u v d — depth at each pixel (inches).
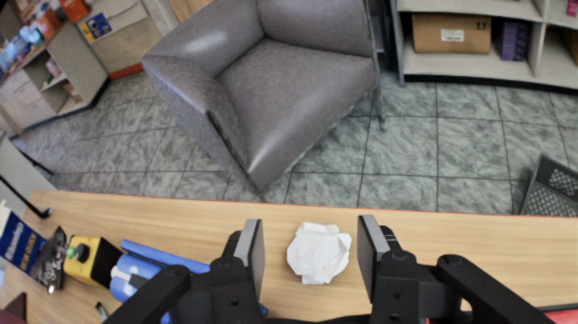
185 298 4.04
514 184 53.38
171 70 41.69
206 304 4.19
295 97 47.03
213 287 3.55
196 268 10.14
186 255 16.46
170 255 10.61
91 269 14.63
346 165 62.60
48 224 21.12
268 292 14.60
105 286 15.46
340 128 67.37
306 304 14.00
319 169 63.43
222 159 45.02
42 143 107.16
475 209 52.93
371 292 5.07
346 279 14.19
